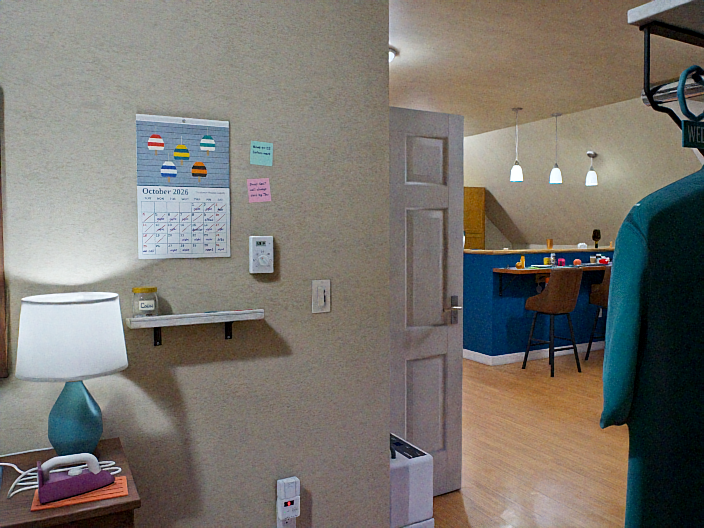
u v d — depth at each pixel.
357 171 2.042
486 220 9.932
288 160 1.919
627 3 3.423
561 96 5.814
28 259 1.573
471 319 6.362
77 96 1.613
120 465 1.474
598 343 6.850
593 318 6.805
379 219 2.093
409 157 2.891
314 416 2.004
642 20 0.737
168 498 1.779
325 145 1.980
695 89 0.703
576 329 6.676
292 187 1.930
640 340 0.566
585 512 2.872
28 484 1.352
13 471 1.432
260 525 1.926
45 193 1.586
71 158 1.613
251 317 1.783
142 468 1.739
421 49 4.311
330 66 1.976
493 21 3.733
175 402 1.778
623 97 5.849
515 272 5.741
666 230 0.578
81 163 1.625
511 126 7.480
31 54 1.554
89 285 1.649
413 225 2.915
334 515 2.058
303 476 1.994
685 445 0.616
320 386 2.010
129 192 1.689
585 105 6.228
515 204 9.042
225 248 1.827
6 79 1.529
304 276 1.964
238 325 1.862
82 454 1.306
